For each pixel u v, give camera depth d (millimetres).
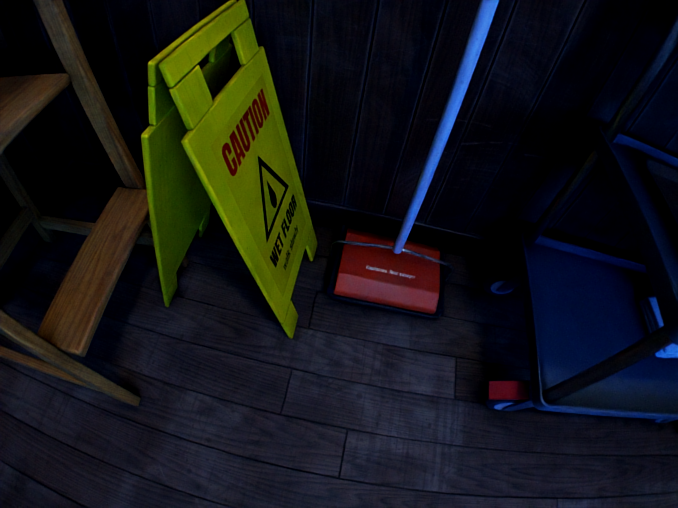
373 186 816
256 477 601
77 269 512
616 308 680
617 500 584
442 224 870
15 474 517
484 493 606
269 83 557
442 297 799
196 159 388
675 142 521
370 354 768
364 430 672
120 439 604
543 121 585
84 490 533
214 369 715
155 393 669
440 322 827
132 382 674
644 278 741
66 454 565
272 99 576
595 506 581
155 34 583
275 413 683
